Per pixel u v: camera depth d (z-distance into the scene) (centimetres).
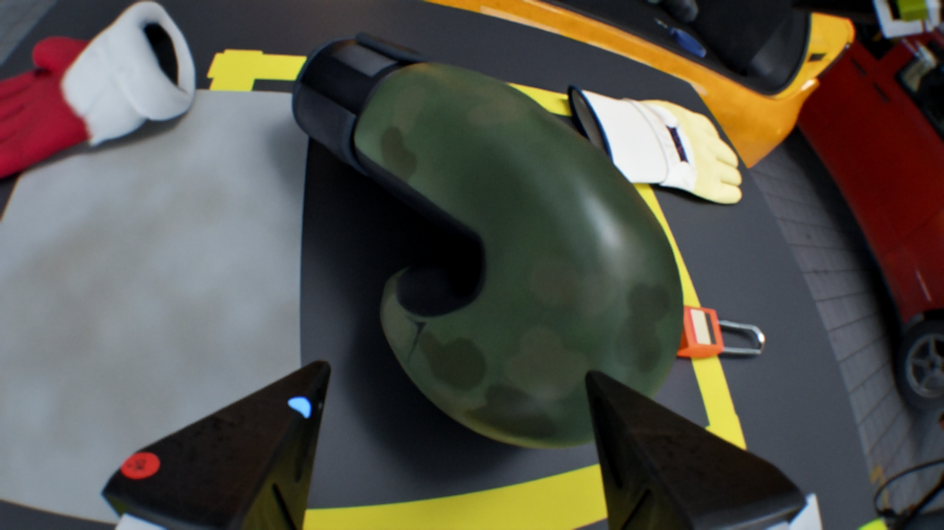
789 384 34.3
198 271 21.9
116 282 19.4
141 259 20.8
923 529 87.0
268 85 31.9
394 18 43.5
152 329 19.1
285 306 22.9
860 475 31.4
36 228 18.3
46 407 14.2
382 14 43.2
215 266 22.5
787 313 40.3
